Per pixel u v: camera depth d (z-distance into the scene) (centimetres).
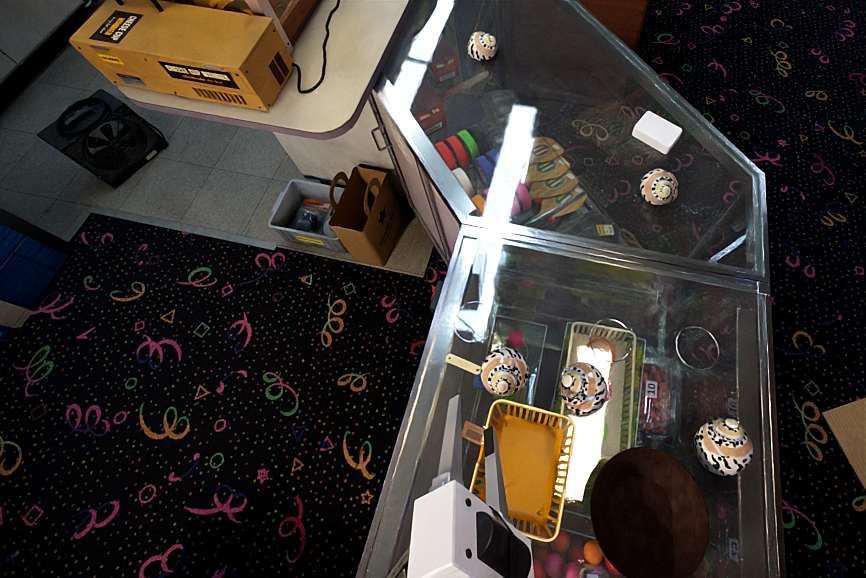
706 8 279.1
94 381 179.5
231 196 218.5
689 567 69.6
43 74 256.1
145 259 203.5
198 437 169.8
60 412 174.5
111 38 103.9
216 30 105.2
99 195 219.2
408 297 194.6
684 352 137.6
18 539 156.3
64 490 162.7
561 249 99.4
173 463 166.0
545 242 99.7
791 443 167.8
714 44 264.6
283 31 116.6
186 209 215.3
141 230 210.3
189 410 174.2
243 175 224.1
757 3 281.0
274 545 154.4
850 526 156.2
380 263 197.7
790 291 194.8
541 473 78.9
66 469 165.6
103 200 217.9
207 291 196.3
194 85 109.1
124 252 205.1
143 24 106.2
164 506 159.9
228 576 150.7
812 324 188.2
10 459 167.4
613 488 77.7
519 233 100.8
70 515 159.2
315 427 171.1
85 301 194.7
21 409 175.2
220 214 213.9
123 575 151.3
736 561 151.7
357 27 126.9
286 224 204.0
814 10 277.6
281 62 113.0
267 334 187.5
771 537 75.4
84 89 250.9
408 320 190.0
